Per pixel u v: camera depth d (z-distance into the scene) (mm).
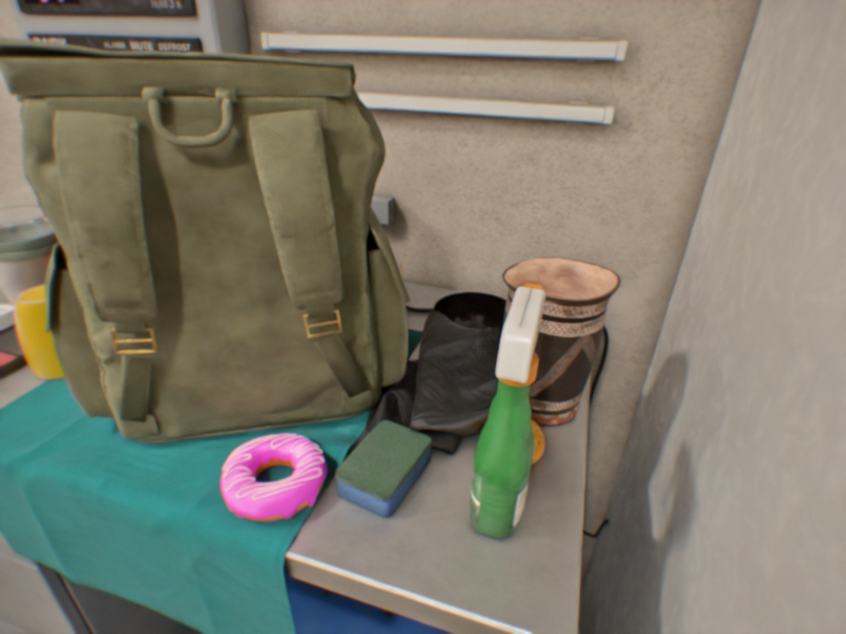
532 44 683
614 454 994
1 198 1210
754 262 456
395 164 854
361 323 540
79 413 601
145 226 407
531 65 719
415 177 854
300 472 483
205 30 761
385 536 463
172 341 492
